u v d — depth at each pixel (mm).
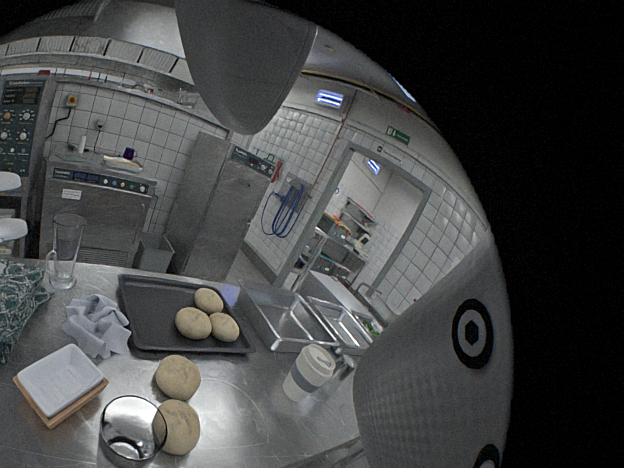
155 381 514
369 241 4778
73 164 1473
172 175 2431
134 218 1890
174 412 421
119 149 2105
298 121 2771
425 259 1657
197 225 2139
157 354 564
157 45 1475
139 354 546
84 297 576
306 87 2453
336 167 2408
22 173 1358
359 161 3627
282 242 3357
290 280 4115
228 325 651
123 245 2025
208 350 597
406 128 1364
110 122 1896
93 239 1910
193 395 523
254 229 3857
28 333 481
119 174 1619
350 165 3683
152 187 1758
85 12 840
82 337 491
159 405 444
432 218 1488
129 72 3455
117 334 518
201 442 458
